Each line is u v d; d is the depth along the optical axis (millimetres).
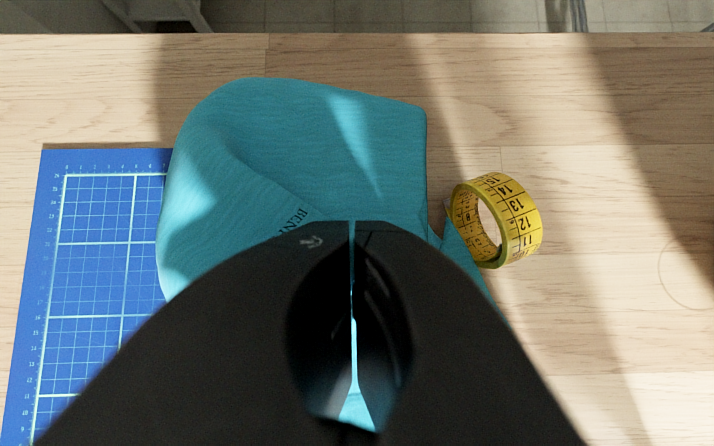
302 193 158
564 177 198
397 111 163
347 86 204
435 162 198
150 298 179
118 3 972
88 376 172
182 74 203
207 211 134
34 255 181
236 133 156
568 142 202
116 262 181
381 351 73
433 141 200
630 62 211
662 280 189
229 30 1217
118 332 176
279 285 52
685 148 203
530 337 183
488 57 209
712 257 192
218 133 141
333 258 70
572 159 200
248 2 1237
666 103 207
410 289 51
